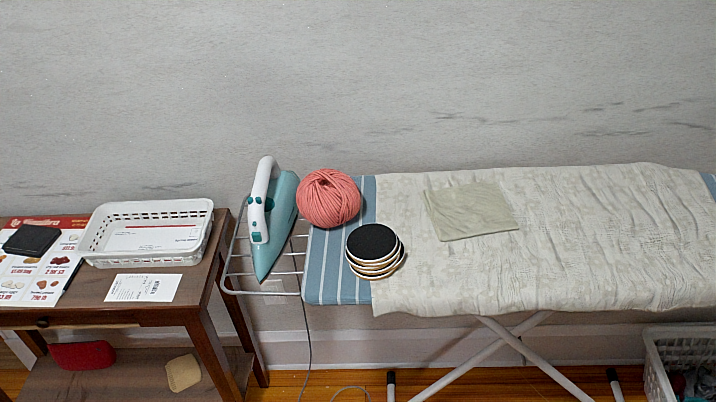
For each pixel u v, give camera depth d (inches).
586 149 54.08
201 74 50.13
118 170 57.75
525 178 51.51
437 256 45.57
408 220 48.84
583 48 47.30
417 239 47.12
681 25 45.72
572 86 49.68
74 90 51.66
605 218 47.11
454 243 46.45
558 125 52.40
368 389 76.48
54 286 52.99
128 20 47.02
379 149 54.90
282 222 47.99
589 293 42.07
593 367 76.14
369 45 47.77
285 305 71.47
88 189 59.61
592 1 44.67
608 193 49.19
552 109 51.29
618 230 46.02
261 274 45.39
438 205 49.42
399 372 77.96
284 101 51.68
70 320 54.44
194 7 46.09
